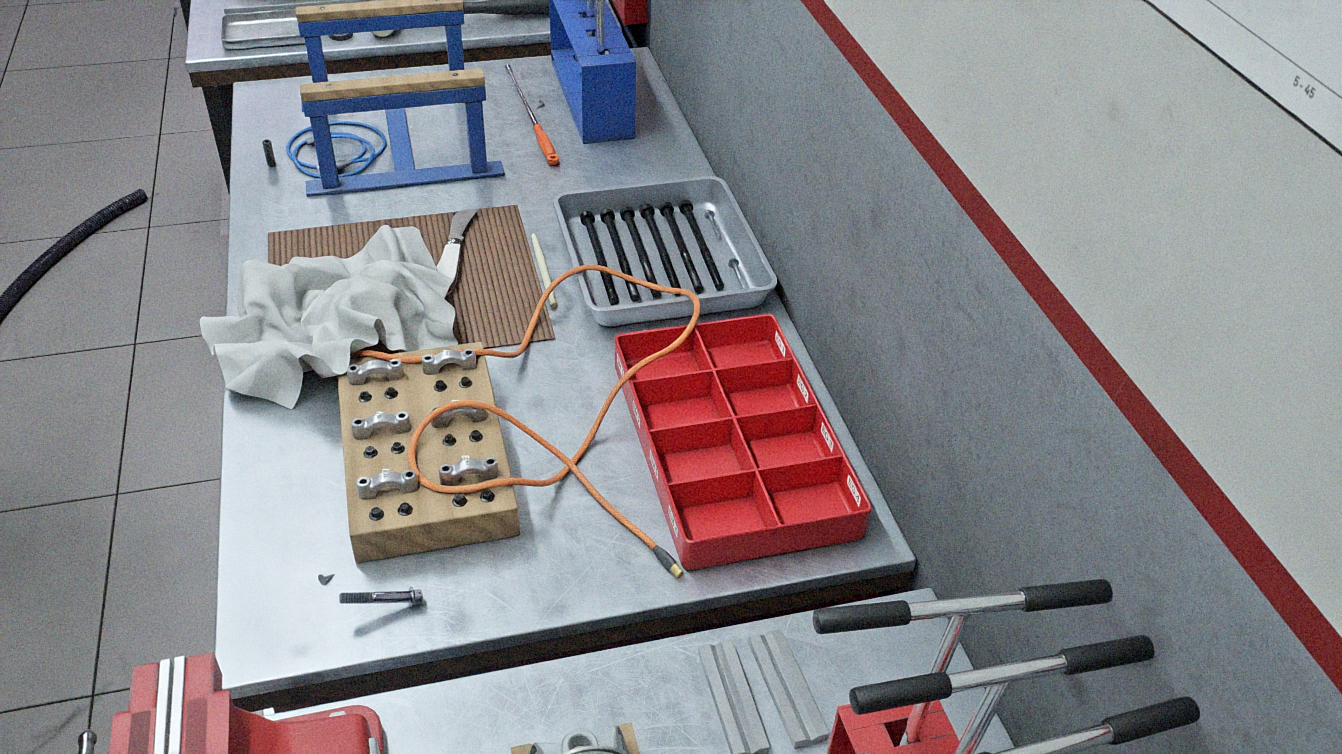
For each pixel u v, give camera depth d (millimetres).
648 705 917
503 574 1008
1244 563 622
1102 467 740
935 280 934
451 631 963
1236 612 634
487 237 1372
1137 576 720
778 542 1020
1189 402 648
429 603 983
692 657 952
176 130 3217
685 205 1408
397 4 1522
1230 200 593
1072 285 744
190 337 2579
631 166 1502
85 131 3198
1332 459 551
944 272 916
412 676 968
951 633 694
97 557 2117
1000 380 853
